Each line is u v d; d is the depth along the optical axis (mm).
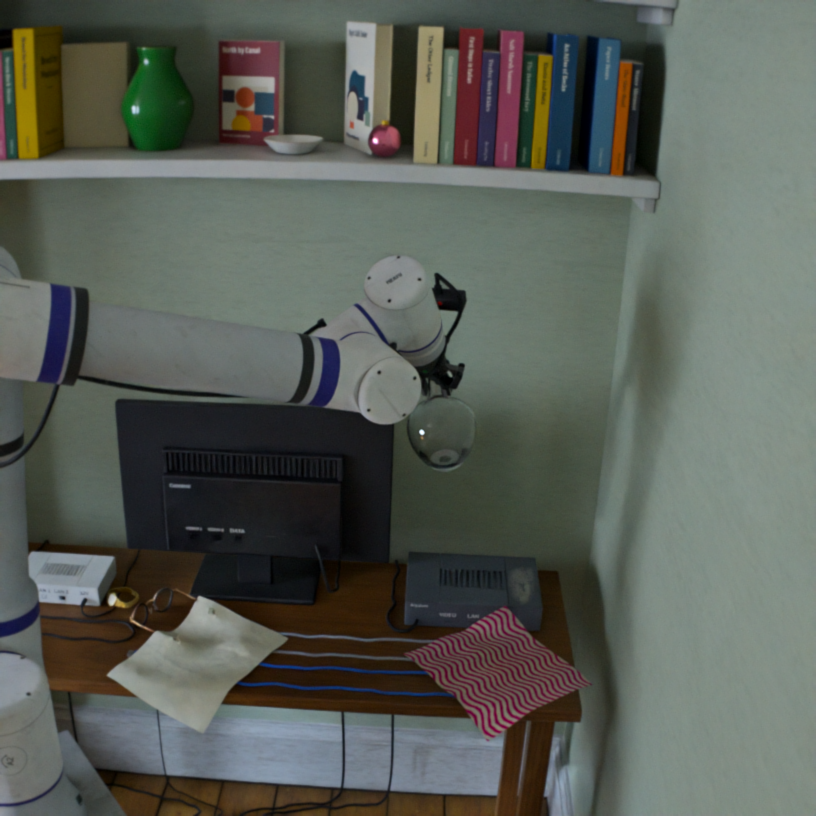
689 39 1538
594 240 2059
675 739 1490
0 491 1464
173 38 1902
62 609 2075
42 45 1726
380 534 2142
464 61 1690
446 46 1797
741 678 1200
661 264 1739
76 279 2124
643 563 1795
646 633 1738
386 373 1477
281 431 2048
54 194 2043
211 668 1920
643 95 1908
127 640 1990
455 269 2096
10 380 1415
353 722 2609
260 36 1899
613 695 1992
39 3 1869
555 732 2605
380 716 2597
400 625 2086
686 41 1558
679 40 1606
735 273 1298
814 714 959
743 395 1253
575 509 2326
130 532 2158
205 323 1385
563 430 2244
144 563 2255
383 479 2087
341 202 2042
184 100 1806
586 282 2099
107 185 2034
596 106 1723
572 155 1963
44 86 1763
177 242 2085
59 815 1529
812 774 949
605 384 2194
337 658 1976
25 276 2122
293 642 2017
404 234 2068
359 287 2119
